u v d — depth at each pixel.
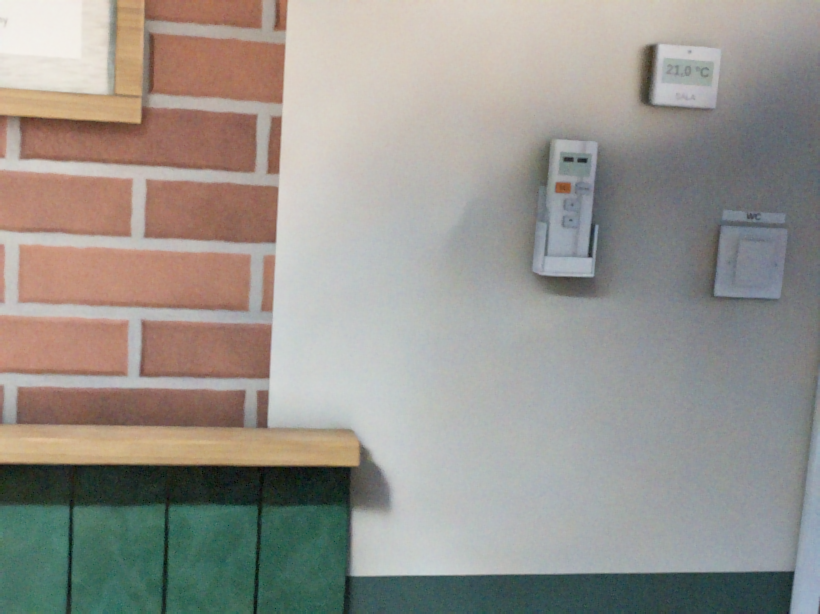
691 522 1.408
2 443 1.172
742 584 1.435
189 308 1.250
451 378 1.320
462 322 1.312
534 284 1.321
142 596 1.272
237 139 1.232
